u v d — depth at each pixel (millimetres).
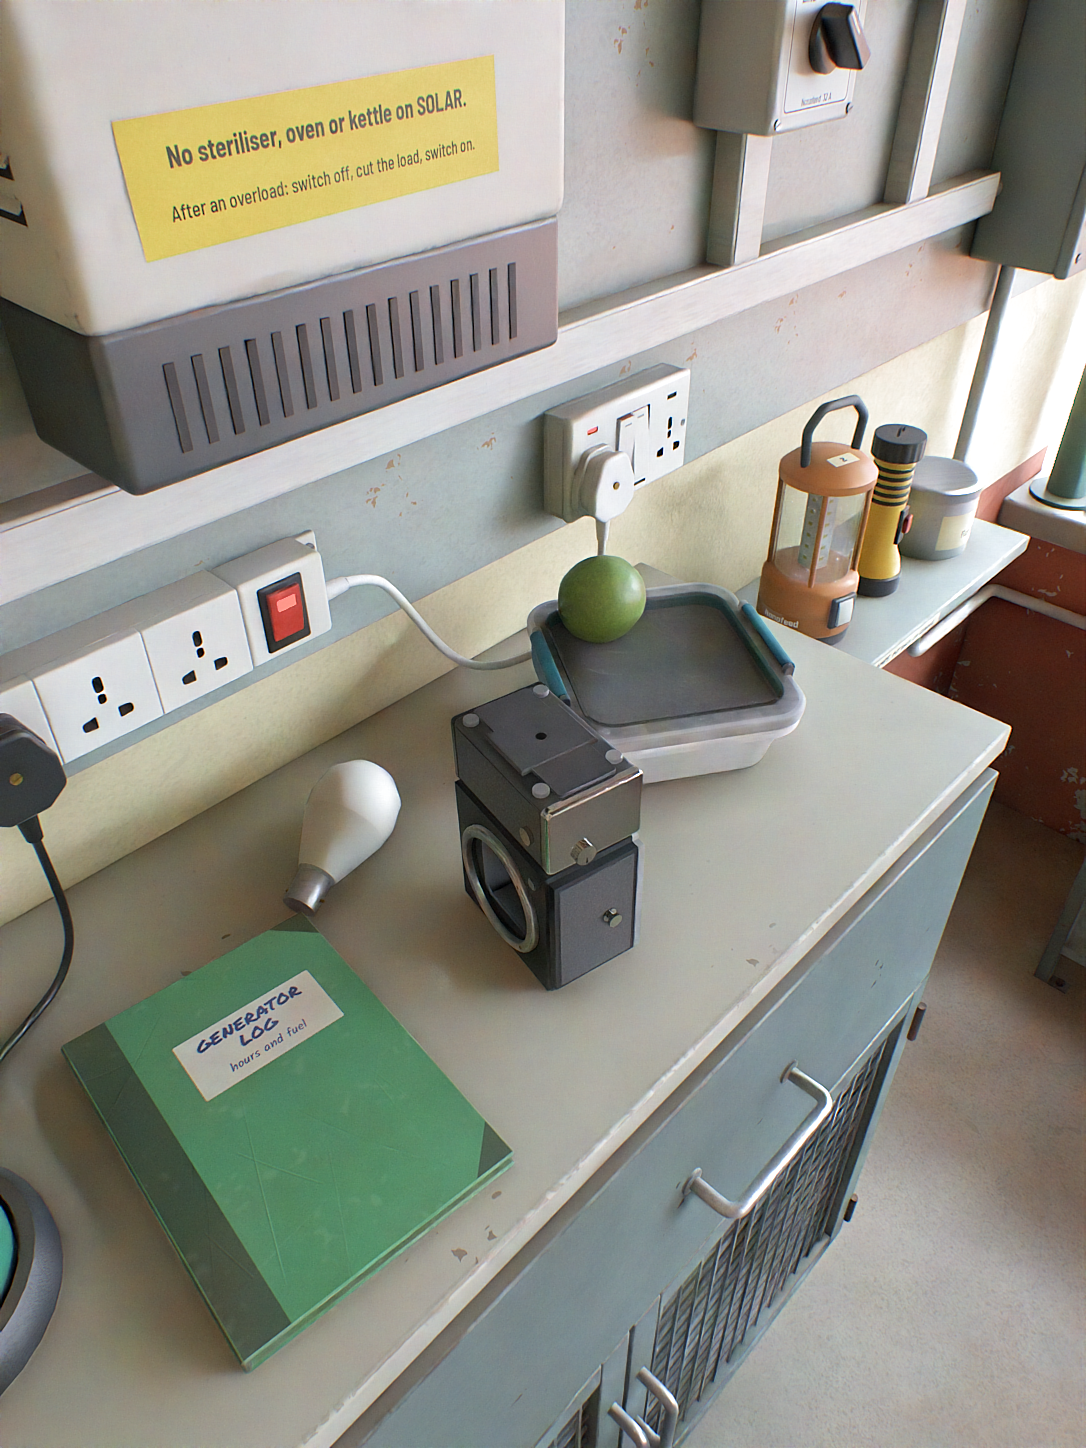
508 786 551
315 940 637
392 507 729
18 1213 493
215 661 641
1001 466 1640
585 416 790
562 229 731
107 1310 484
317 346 511
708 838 720
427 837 722
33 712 558
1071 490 1672
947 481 1199
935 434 1400
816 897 678
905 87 958
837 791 757
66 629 586
